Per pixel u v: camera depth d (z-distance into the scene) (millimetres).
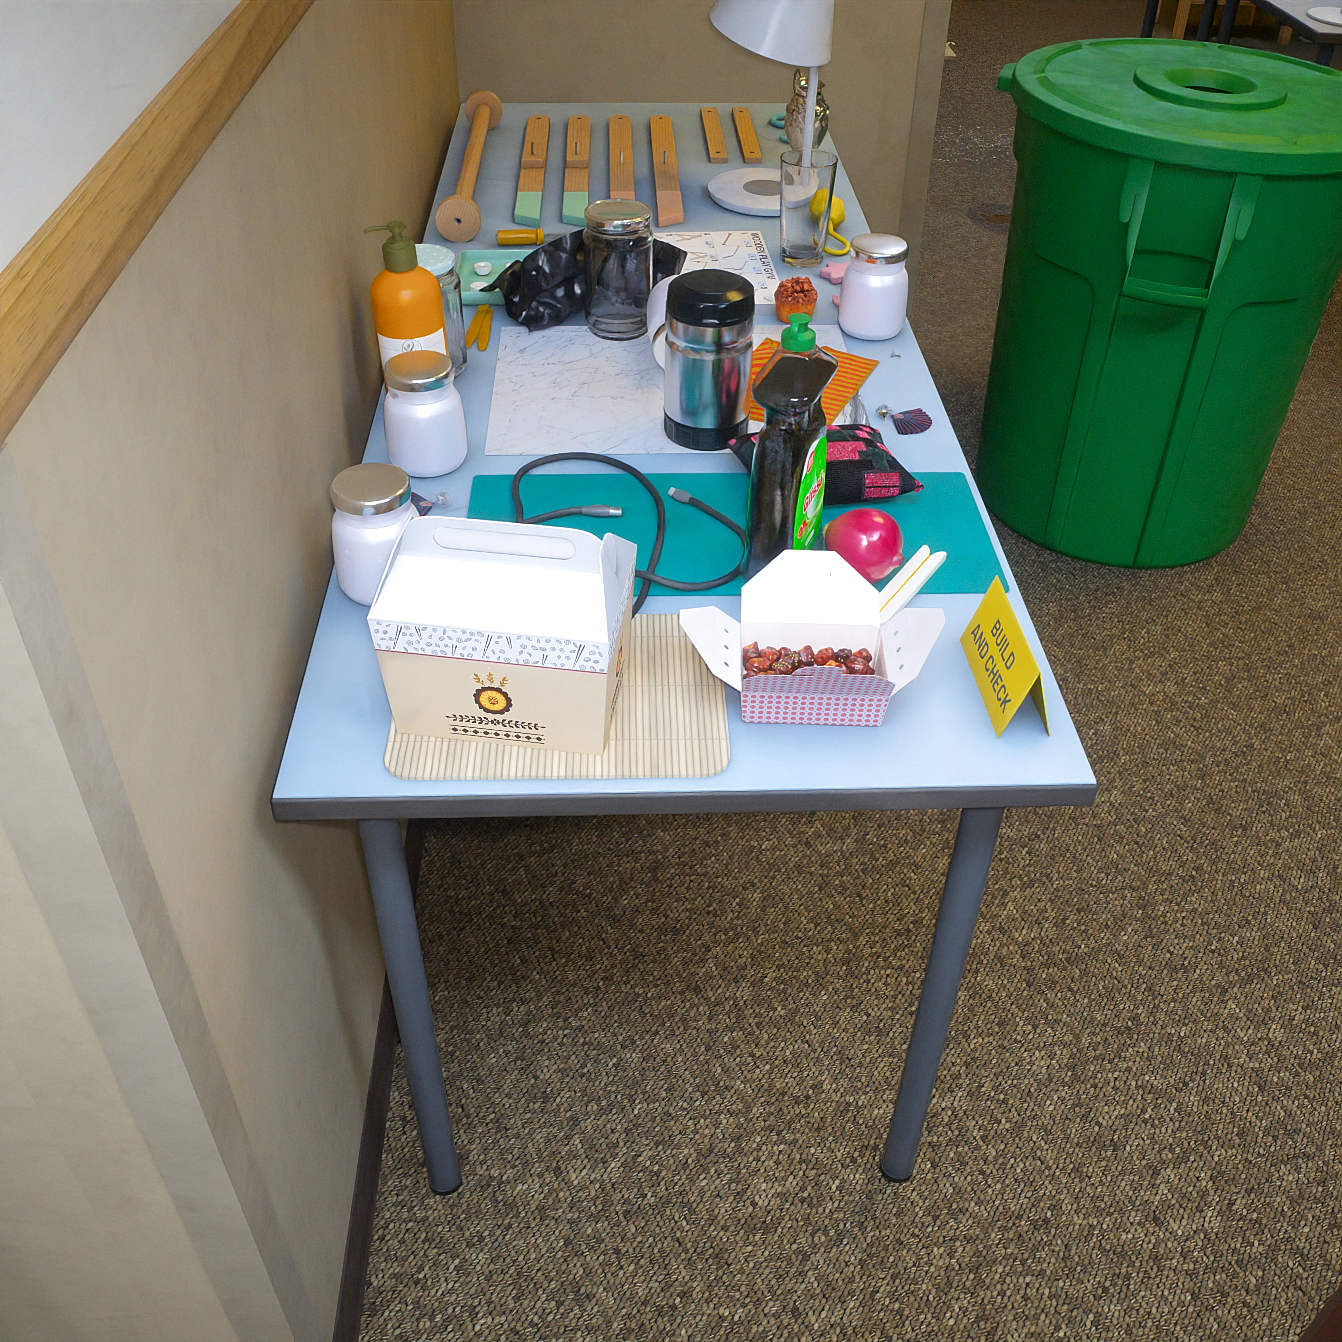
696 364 1466
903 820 2114
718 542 1393
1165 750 2247
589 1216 1596
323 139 1426
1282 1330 1490
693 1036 1797
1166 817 2125
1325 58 3223
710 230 2061
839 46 2685
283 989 1215
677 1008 1832
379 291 1482
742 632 1230
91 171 778
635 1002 1839
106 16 802
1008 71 2417
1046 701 1206
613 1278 1537
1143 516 2564
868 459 1430
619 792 1112
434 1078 1460
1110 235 2249
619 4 2619
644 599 1304
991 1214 1602
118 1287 1140
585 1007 1832
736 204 2104
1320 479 2940
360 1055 1568
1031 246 2427
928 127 2794
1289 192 2122
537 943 1916
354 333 1596
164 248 912
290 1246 1215
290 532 1270
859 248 1705
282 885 1219
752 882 2011
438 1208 1601
